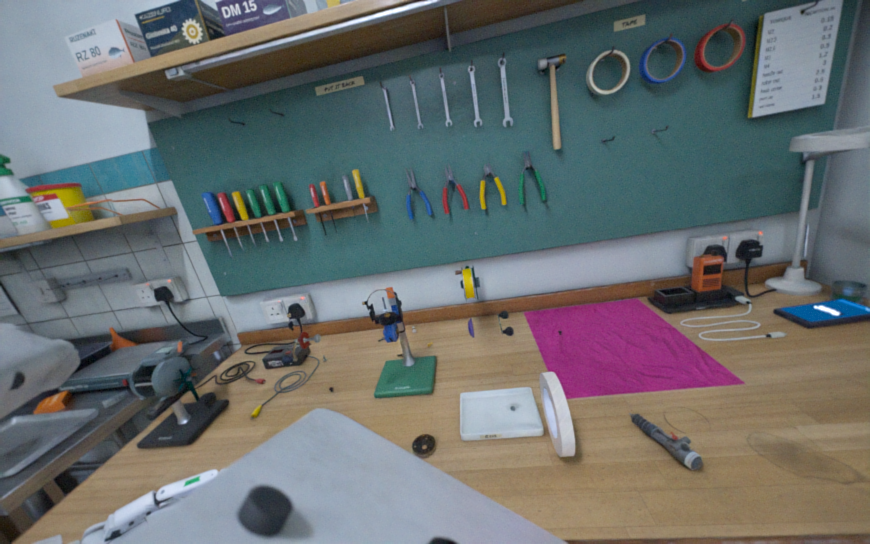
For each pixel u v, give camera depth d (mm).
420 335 967
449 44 742
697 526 393
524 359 765
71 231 860
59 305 1169
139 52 716
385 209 915
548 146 822
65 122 944
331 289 1047
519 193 843
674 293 873
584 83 770
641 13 716
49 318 1193
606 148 812
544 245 908
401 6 602
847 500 390
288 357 754
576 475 480
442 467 534
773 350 645
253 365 972
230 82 816
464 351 843
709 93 754
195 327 1125
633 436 523
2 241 891
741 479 433
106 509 578
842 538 358
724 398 559
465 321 998
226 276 1034
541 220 885
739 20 704
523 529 57
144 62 666
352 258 974
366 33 689
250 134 880
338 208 912
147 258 1070
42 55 888
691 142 790
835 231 813
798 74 706
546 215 880
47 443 698
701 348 689
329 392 784
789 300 792
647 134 793
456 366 788
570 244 900
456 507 51
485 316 1005
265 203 892
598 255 931
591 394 622
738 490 422
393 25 676
